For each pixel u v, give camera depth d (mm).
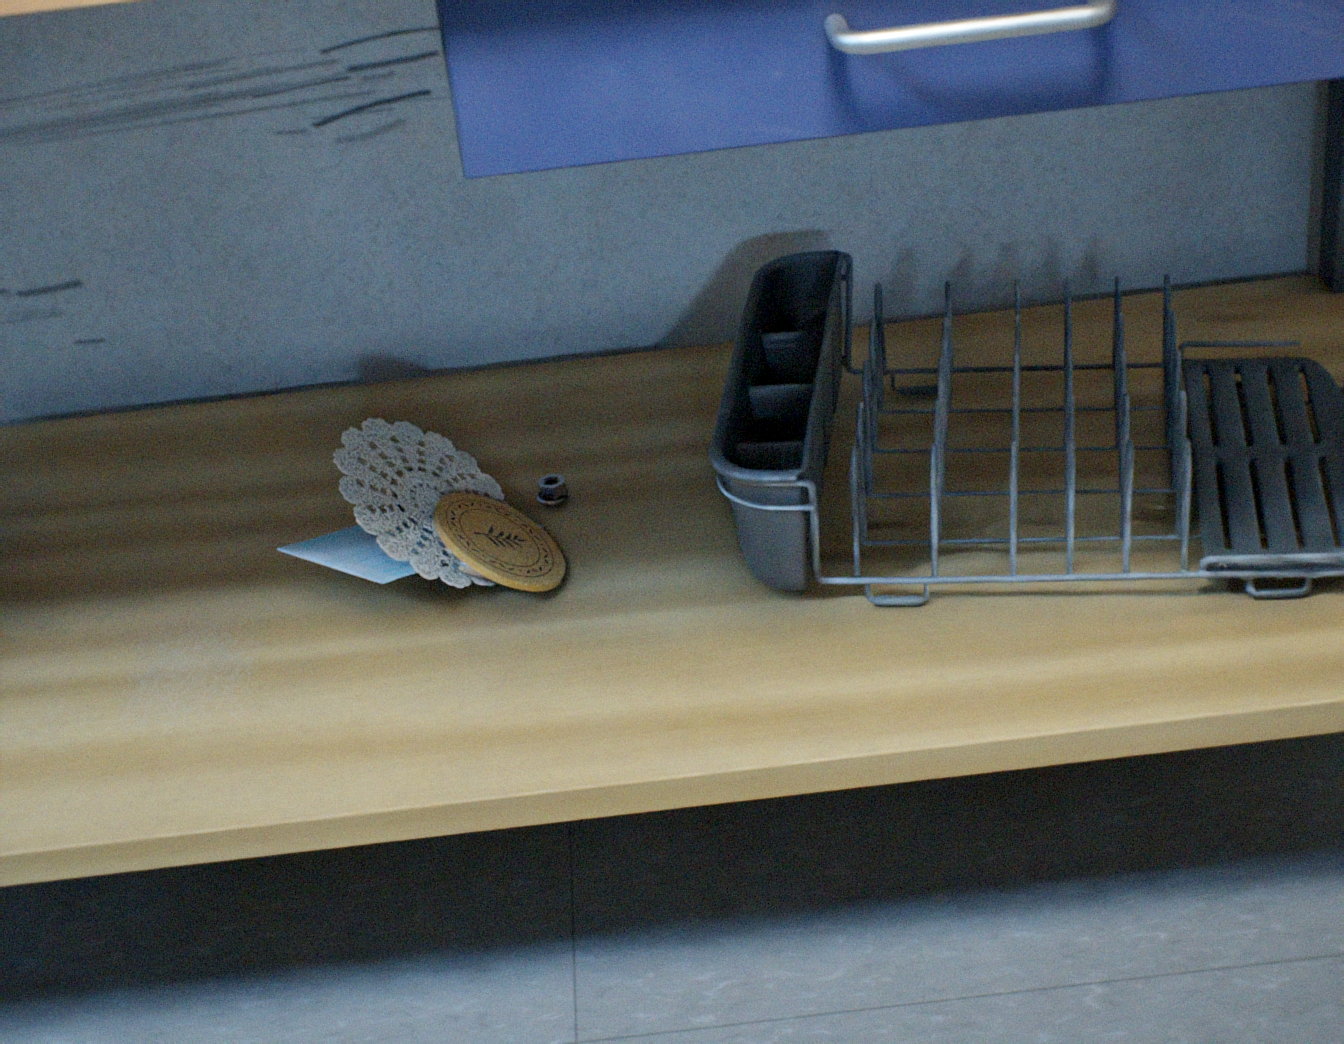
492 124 1006
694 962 1498
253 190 1746
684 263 1799
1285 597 1407
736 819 1626
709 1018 1450
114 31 1676
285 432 1744
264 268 1780
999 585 1452
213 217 1756
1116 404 1551
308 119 1719
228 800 1335
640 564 1520
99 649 1496
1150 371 1686
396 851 1634
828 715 1348
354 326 1811
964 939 1491
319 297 1796
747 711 1360
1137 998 1427
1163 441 1593
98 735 1408
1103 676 1354
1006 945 1481
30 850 1313
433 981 1508
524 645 1448
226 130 1720
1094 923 1491
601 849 1612
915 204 1784
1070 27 964
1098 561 1465
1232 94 1752
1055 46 1002
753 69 1000
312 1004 1500
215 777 1357
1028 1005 1431
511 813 1318
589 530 1566
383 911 1577
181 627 1510
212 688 1442
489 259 1787
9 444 1775
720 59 996
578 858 1605
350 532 1535
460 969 1516
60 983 1545
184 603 1537
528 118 1005
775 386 1533
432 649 1455
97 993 1532
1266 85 1017
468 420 1730
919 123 1017
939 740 1315
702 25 988
